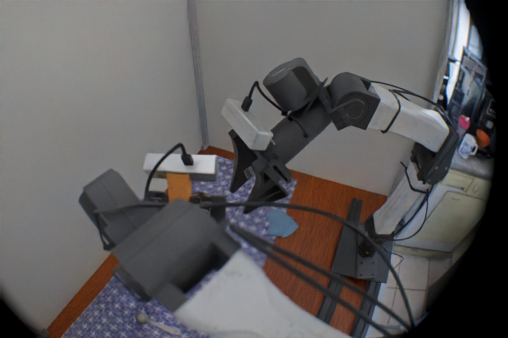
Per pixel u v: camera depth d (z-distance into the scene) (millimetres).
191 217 163
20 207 393
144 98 709
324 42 641
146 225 163
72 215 543
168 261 140
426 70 507
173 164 306
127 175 718
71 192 533
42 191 451
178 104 869
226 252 150
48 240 471
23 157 395
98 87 549
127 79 629
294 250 693
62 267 514
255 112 900
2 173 346
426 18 429
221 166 1007
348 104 320
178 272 133
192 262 146
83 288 581
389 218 465
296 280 610
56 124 463
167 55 747
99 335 455
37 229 439
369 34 557
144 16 611
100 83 551
